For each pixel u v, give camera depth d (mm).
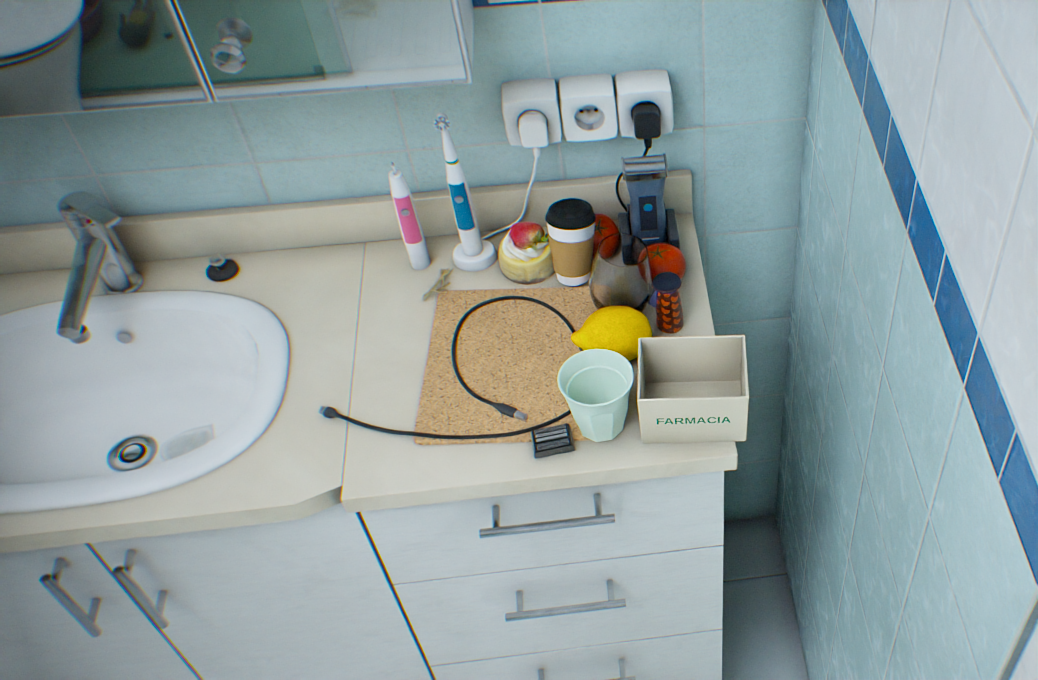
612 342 1356
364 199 1506
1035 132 736
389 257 1534
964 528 988
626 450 1324
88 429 1490
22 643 1466
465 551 1450
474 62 1377
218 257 1492
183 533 1330
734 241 1676
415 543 1419
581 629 1660
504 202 1534
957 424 976
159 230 1485
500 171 1512
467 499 1311
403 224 1454
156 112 1366
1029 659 844
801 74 1461
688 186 1560
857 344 1342
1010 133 780
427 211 1526
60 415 1499
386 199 1507
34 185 1421
